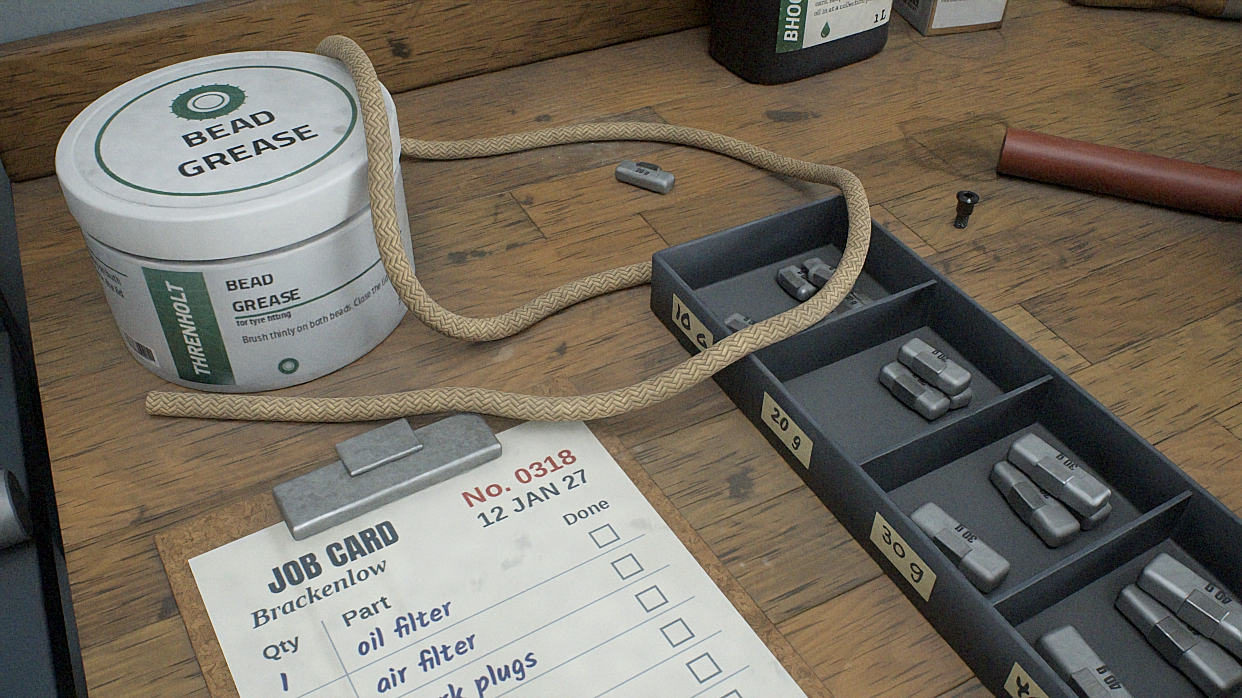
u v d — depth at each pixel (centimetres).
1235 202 51.3
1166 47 67.3
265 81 44.3
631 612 34.6
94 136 40.9
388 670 32.9
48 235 50.5
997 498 38.5
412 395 40.4
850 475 36.3
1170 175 51.9
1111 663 33.4
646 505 38.0
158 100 43.1
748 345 39.5
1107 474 38.9
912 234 51.3
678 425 41.6
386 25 57.9
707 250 46.1
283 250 39.0
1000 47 66.6
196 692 32.6
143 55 52.8
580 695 32.4
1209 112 61.0
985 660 32.6
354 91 43.7
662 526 37.3
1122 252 50.4
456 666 33.1
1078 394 39.0
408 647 33.6
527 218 51.9
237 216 37.1
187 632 34.0
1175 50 67.0
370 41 58.0
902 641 34.4
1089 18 70.3
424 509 37.8
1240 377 43.9
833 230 49.5
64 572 72.9
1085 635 34.2
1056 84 63.1
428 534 36.9
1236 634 31.9
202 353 41.0
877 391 42.7
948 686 33.1
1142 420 42.0
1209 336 45.9
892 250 46.1
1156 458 36.6
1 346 54.6
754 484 39.3
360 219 40.7
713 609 34.8
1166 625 33.2
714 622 34.4
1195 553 36.3
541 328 45.8
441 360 44.2
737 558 36.8
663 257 45.1
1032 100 61.5
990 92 62.1
